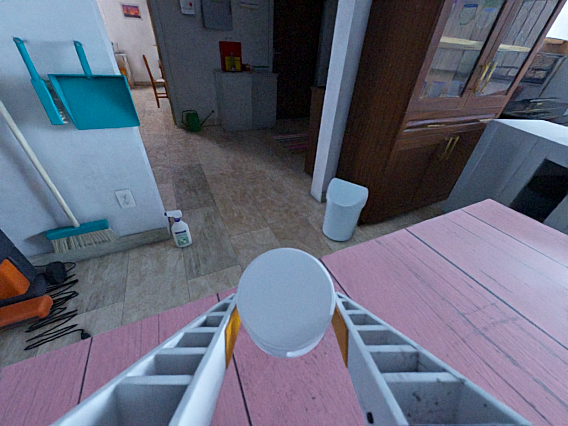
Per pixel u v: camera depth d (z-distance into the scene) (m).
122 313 1.069
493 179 1.480
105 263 1.301
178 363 0.078
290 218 1.738
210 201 1.871
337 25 1.332
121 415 0.066
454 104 1.300
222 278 1.259
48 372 0.285
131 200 1.252
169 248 1.421
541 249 0.525
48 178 1.011
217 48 3.093
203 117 3.498
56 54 0.844
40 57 0.831
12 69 0.819
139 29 5.826
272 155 2.744
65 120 0.956
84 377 0.283
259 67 3.215
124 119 1.003
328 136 1.636
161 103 4.738
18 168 0.977
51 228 1.162
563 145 1.102
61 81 0.869
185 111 3.214
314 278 0.113
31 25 0.783
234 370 0.298
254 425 0.255
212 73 3.229
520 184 1.300
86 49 0.870
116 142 1.077
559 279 0.453
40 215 1.109
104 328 1.010
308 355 0.317
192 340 0.090
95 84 0.913
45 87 0.823
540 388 0.299
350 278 0.429
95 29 0.851
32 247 1.173
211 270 1.300
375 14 1.203
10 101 0.860
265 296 0.107
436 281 0.434
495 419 0.056
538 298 0.414
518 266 0.477
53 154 1.001
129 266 1.293
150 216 1.358
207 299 0.378
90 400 0.059
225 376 0.292
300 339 0.097
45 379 0.280
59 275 1.159
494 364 0.320
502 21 1.107
